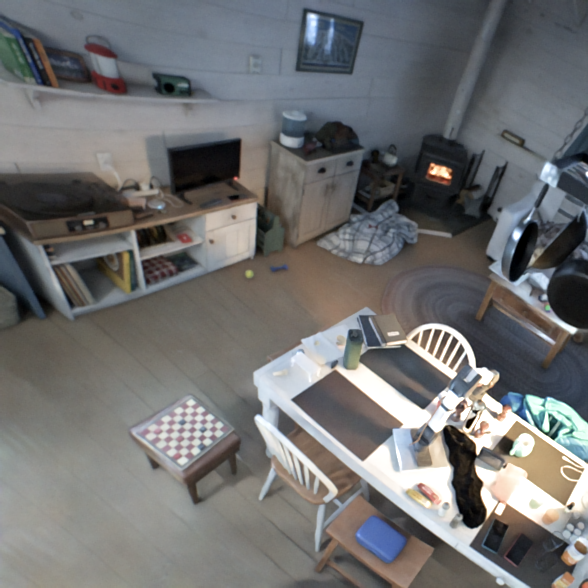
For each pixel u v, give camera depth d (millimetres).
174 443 1795
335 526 1815
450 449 2037
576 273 1294
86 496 1794
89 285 2480
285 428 2504
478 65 4495
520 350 4031
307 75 3220
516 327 4262
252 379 2633
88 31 2025
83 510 1756
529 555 1809
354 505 1929
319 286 3529
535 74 4795
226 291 3039
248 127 3043
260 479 2211
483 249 5118
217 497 2035
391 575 1774
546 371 3965
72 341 2257
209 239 2871
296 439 2039
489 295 3913
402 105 4505
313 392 1944
